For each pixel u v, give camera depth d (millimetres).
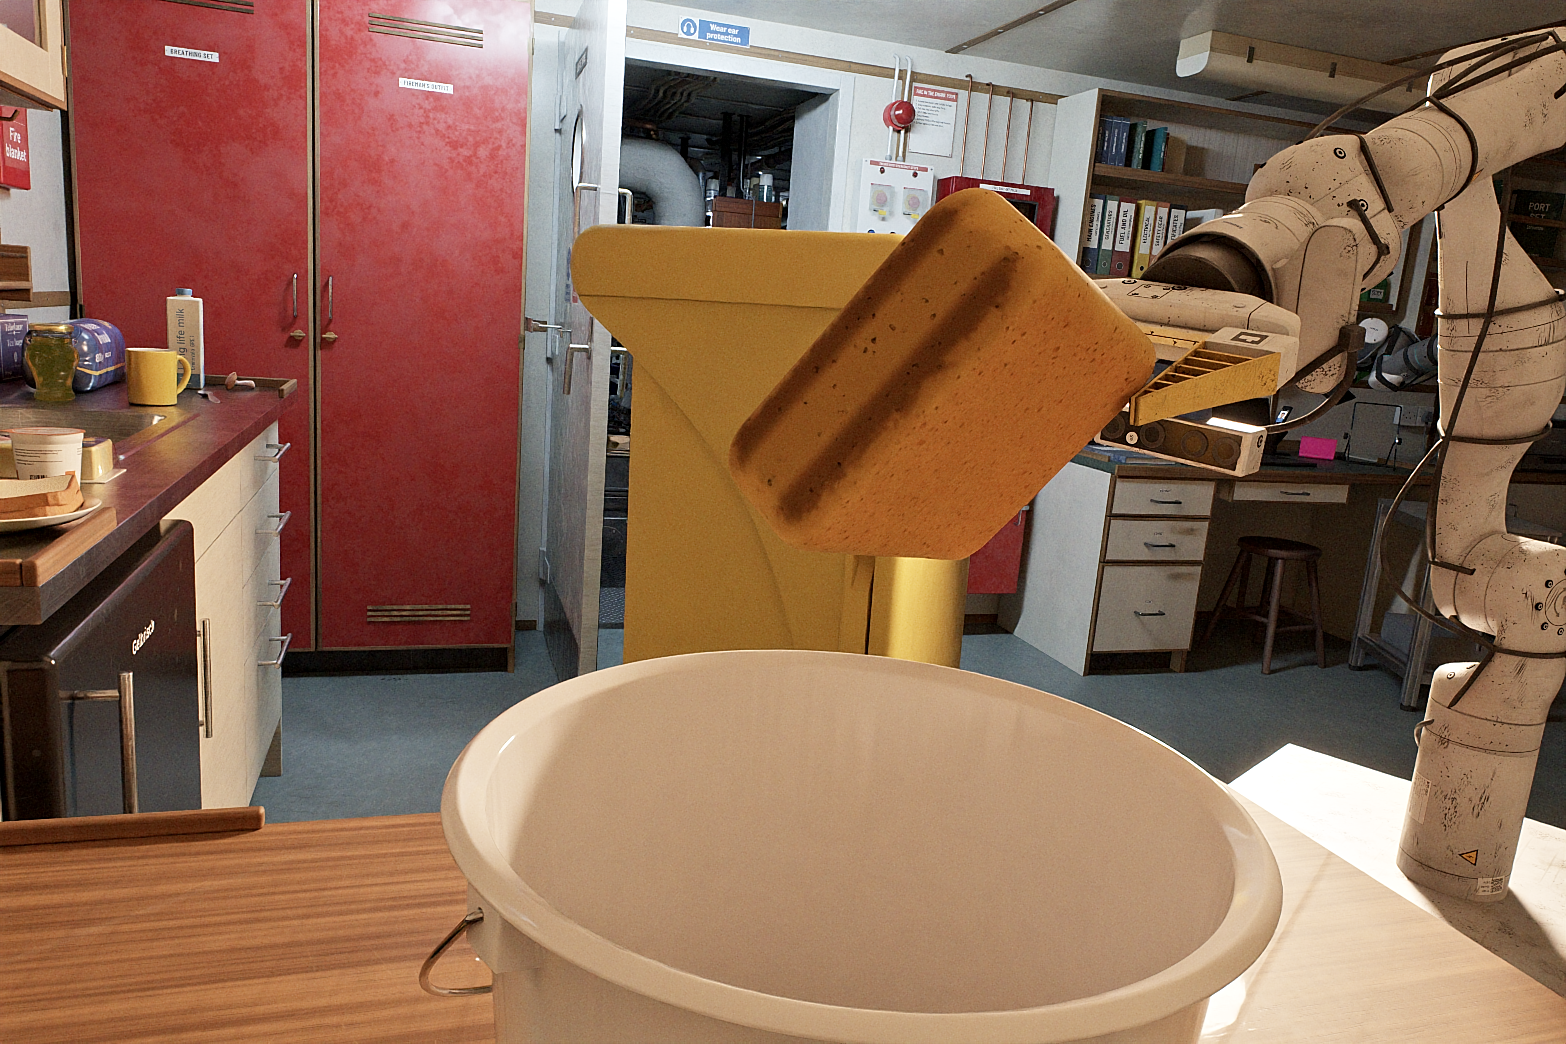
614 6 2498
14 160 2280
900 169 3752
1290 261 562
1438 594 997
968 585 3993
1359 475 3908
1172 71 3819
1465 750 971
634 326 2047
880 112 3769
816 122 3969
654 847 487
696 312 2002
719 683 495
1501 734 955
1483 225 889
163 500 1206
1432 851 997
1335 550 4574
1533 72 780
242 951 680
